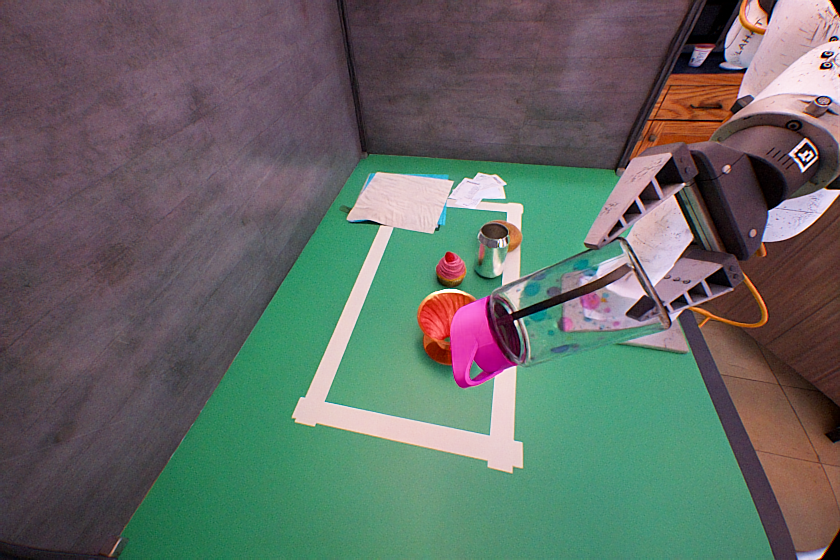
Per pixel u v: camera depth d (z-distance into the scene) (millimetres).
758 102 244
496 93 925
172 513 468
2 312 313
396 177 1031
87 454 401
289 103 697
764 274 1318
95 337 391
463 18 819
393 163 1100
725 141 250
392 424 533
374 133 1094
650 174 221
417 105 997
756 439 1279
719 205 236
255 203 633
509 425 522
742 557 407
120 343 419
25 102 311
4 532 332
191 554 436
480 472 480
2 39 290
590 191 936
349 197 978
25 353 333
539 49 830
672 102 1511
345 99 955
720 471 468
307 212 829
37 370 344
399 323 666
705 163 224
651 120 1584
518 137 1000
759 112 235
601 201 902
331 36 832
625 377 564
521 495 459
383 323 668
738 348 1533
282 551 432
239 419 551
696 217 251
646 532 427
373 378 589
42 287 339
